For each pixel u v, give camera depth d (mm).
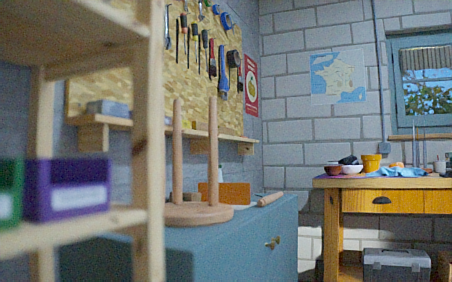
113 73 1031
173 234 796
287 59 2523
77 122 842
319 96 2395
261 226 1068
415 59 2163
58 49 647
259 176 2487
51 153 775
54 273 809
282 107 2521
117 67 669
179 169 1100
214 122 1073
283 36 2546
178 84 1405
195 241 727
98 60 676
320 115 2391
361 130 2258
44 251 737
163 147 983
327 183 1723
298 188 2433
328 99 2365
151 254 580
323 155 2366
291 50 2513
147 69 602
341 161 1984
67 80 870
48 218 433
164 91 1303
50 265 749
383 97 2201
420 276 1679
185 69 1464
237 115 2044
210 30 1723
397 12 2177
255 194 1696
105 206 540
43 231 388
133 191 600
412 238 2062
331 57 2368
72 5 458
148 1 612
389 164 2162
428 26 2083
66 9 469
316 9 2440
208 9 1708
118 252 731
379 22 2229
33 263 729
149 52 602
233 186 1306
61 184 612
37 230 392
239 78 2041
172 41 1368
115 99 1038
